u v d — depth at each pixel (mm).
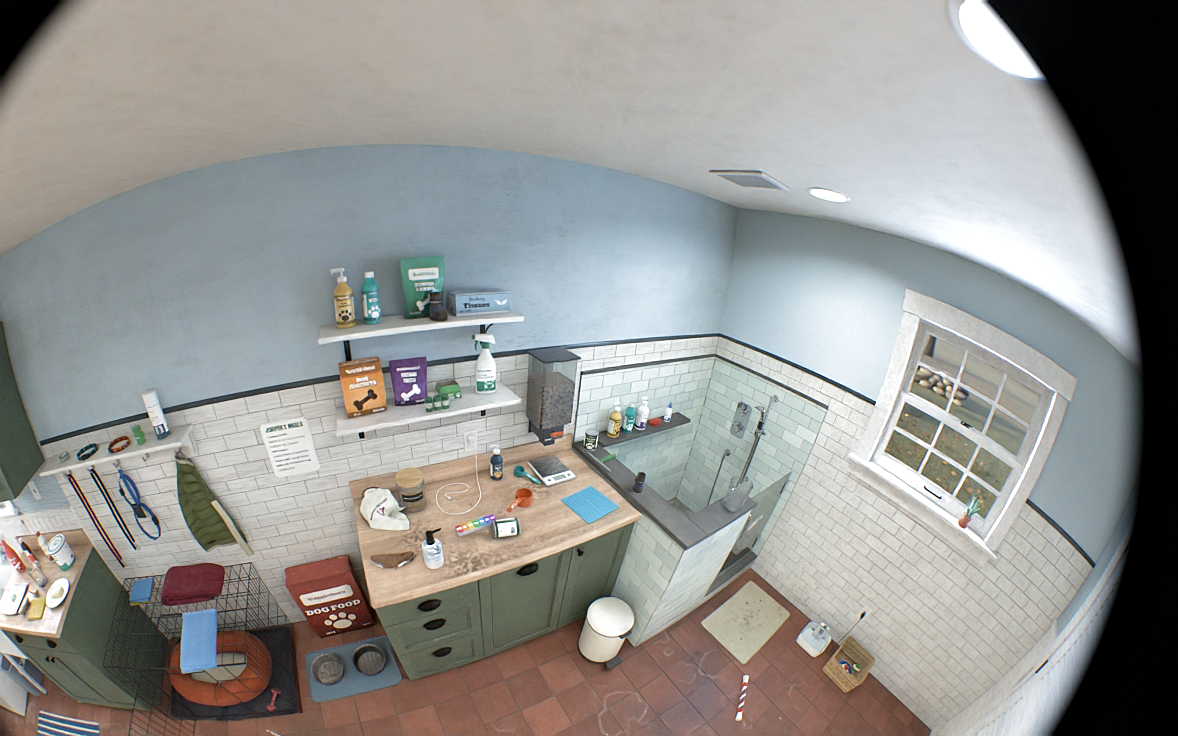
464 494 1725
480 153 1230
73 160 249
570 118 832
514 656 1801
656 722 1399
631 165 1355
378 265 1271
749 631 1830
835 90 310
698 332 2238
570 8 307
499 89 640
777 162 828
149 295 868
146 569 1200
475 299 1359
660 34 341
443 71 530
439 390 1489
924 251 968
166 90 265
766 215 1777
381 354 1430
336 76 474
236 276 1031
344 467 1562
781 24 213
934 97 152
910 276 1084
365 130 870
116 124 258
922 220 691
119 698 723
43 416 682
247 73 348
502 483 1815
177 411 1090
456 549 1412
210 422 1183
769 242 1820
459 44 422
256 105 495
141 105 259
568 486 1811
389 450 1633
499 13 327
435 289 1311
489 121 886
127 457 998
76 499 878
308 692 1414
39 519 725
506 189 1345
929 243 895
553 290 1652
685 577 1611
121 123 268
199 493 1213
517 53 462
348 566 1673
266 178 930
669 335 2123
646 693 1564
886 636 1252
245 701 1203
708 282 2088
